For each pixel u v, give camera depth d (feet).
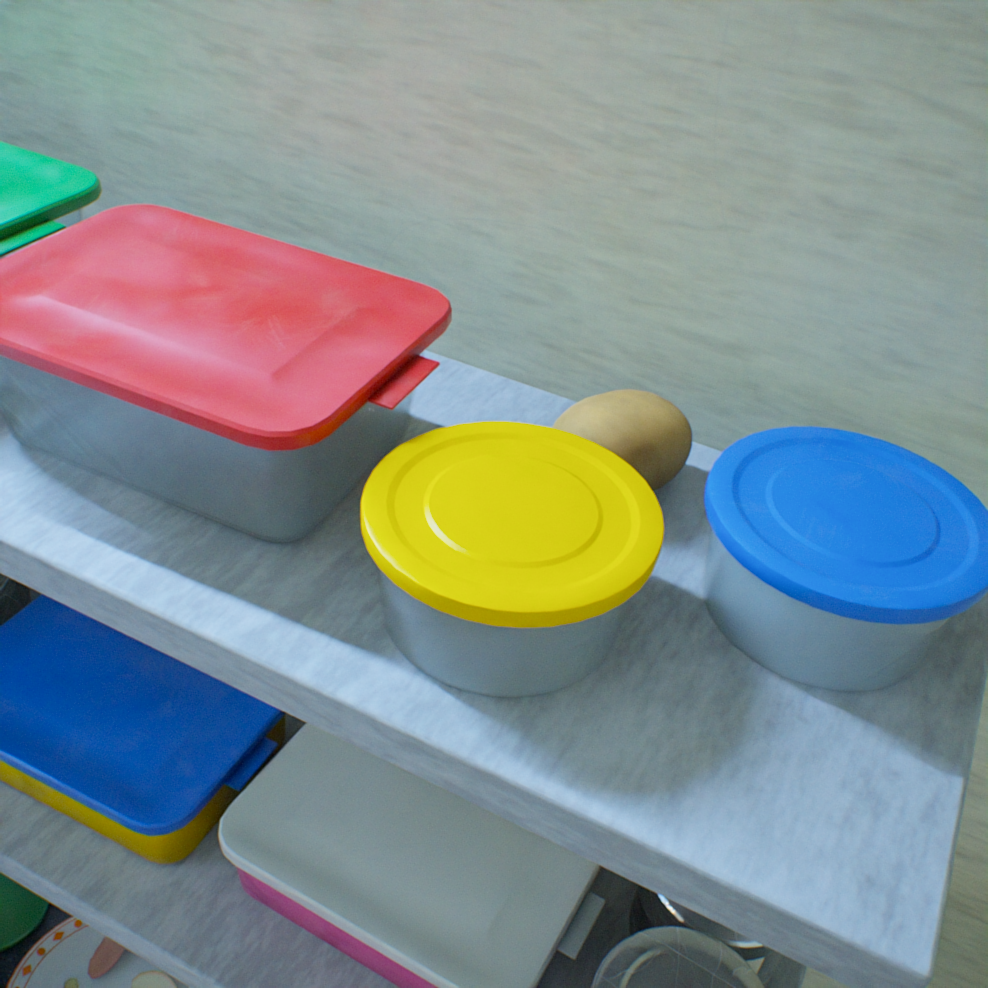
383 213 1.753
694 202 1.496
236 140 1.812
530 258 1.670
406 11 1.541
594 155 1.527
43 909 3.615
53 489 1.472
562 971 1.990
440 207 1.696
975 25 1.226
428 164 1.663
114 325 1.384
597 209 1.571
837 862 1.105
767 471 1.359
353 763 2.096
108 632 2.313
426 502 1.244
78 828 2.139
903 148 1.332
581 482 1.300
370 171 1.720
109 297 1.437
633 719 1.235
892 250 1.406
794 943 1.078
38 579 1.397
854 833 1.136
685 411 1.691
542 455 1.343
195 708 2.169
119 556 1.377
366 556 1.419
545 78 1.499
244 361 1.338
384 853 1.943
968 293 1.391
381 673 1.257
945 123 1.295
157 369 1.310
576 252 1.626
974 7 1.217
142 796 1.997
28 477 1.488
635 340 1.662
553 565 1.178
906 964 1.024
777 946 1.094
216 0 1.680
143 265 1.518
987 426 1.476
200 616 1.305
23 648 2.259
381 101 1.641
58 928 3.532
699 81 1.403
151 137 1.897
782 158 1.408
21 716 2.118
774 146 1.404
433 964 1.784
